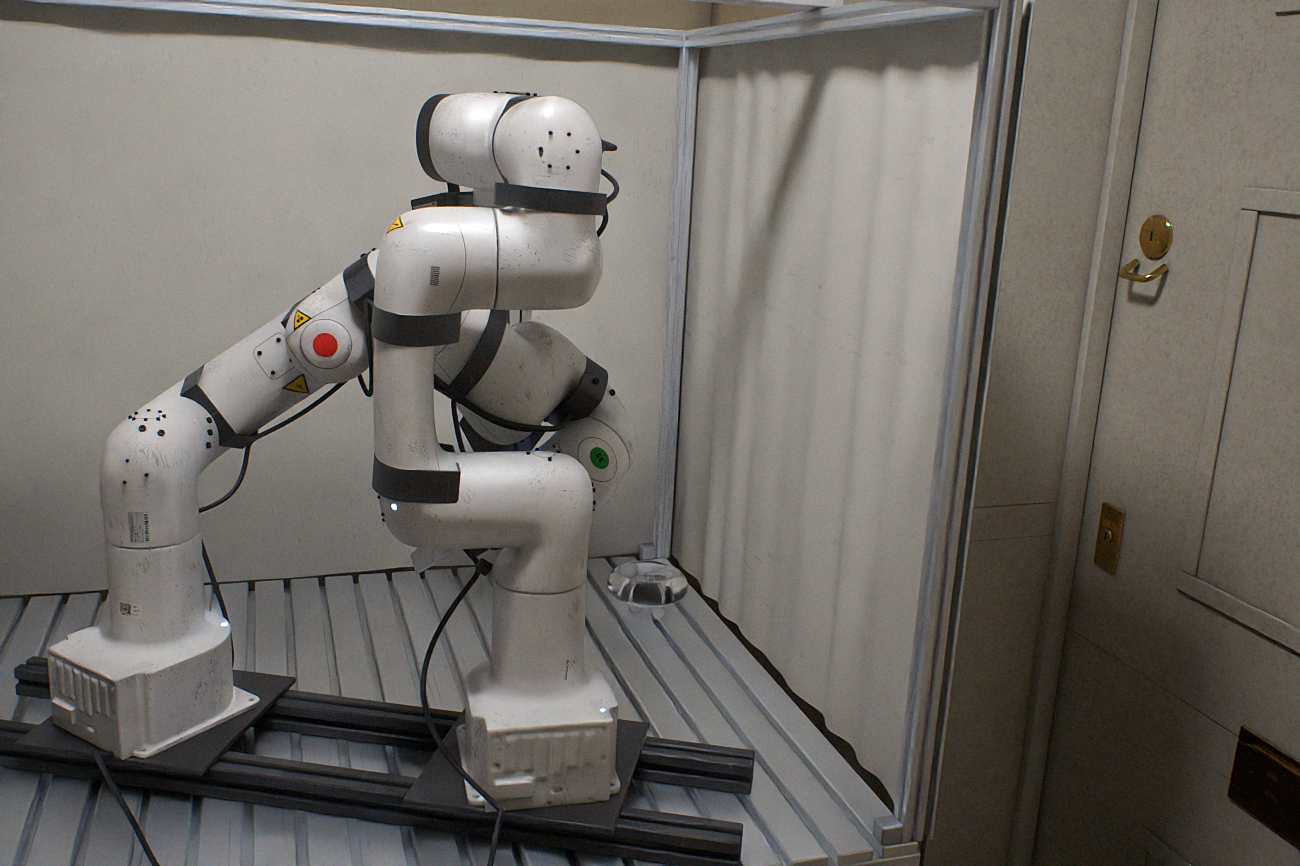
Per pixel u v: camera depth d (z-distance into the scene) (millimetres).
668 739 1105
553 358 1047
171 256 1378
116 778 1040
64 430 1387
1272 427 1128
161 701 1025
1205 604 1216
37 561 1416
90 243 1349
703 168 1496
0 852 941
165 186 1358
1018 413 1341
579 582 988
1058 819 1453
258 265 1406
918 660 984
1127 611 1326
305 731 1137
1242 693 1173
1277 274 1117
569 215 898
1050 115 1258
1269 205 1117
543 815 965
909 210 1028
